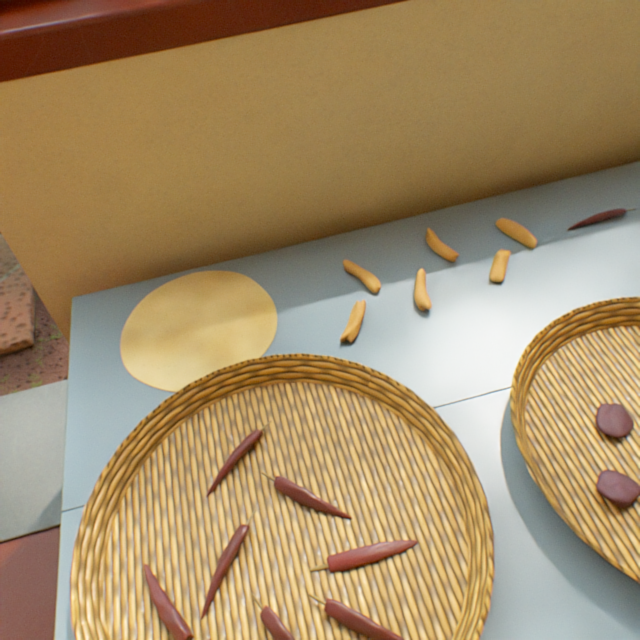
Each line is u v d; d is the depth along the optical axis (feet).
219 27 1.754
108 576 1.451
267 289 2.086
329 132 2.135
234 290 2.091
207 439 1.679
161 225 2.234
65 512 1.593
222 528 1.503
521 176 2.502
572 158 2.503
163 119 1.955
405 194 2.416
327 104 2.059
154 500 1.572
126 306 2.096
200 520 1.522
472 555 1.384
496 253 2.075
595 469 1.515
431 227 2.224
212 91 1.930
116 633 1.364
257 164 2.153
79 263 2.264
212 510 1.537
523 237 2.096
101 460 1.688
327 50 1.930
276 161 2.164
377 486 1.537
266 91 1.974
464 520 1.455
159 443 1.683
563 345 1.778
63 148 1.942
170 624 1.330
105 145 1.969
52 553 3.297
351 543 1.446
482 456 1.584
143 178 2.083
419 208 2.486
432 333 1.880
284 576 1.410
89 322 2.060
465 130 2.274
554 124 2.358
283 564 1.429
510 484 1.525
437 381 1.756
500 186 2.512
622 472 1.503
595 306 1.778
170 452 1.664
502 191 2.534
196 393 1.729
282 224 2.368
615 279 1.961
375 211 2.439
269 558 1.441
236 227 2.323
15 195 2.014
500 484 1.528
